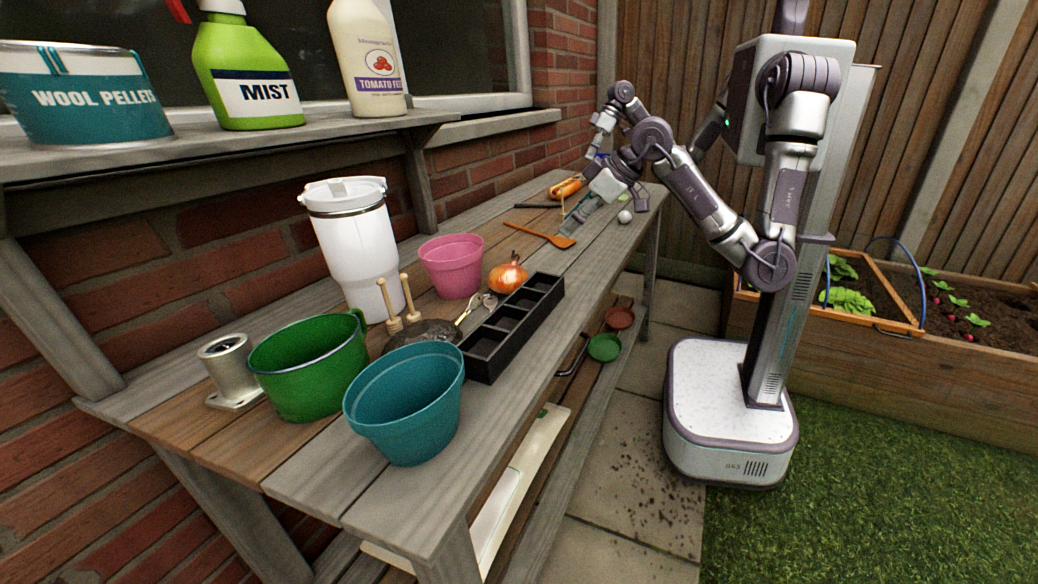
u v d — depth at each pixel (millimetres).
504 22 1252
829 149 770
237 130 439
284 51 1644
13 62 293
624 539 951
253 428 395
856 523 1029
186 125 450
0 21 1010
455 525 337
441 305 616
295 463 366
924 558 964
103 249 426
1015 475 1199
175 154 370
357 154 669
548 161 1459
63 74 308
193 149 382
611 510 1012
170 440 377
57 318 374
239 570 620
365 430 319
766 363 1022
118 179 410
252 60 432
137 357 466
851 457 1213
